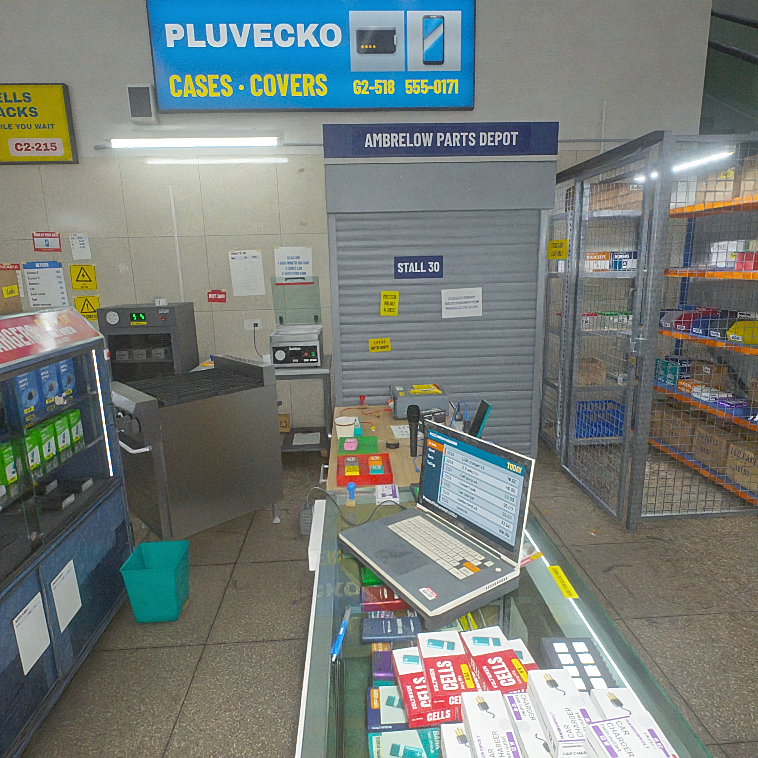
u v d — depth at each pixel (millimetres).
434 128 3396
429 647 815
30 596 1729
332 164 3432
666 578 2525
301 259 4176
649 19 3941
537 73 3978
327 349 4348
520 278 3812
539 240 3707
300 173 4037
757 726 1721
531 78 3984
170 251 4107
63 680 1864
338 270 3727
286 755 1660
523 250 3770
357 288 3755
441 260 3751
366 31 3796
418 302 3801
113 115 3875
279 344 3776
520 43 3926
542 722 642
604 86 4026
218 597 2463
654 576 2543
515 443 4049
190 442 2677
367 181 3444
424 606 919
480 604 976
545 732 632
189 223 4070
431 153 3429
